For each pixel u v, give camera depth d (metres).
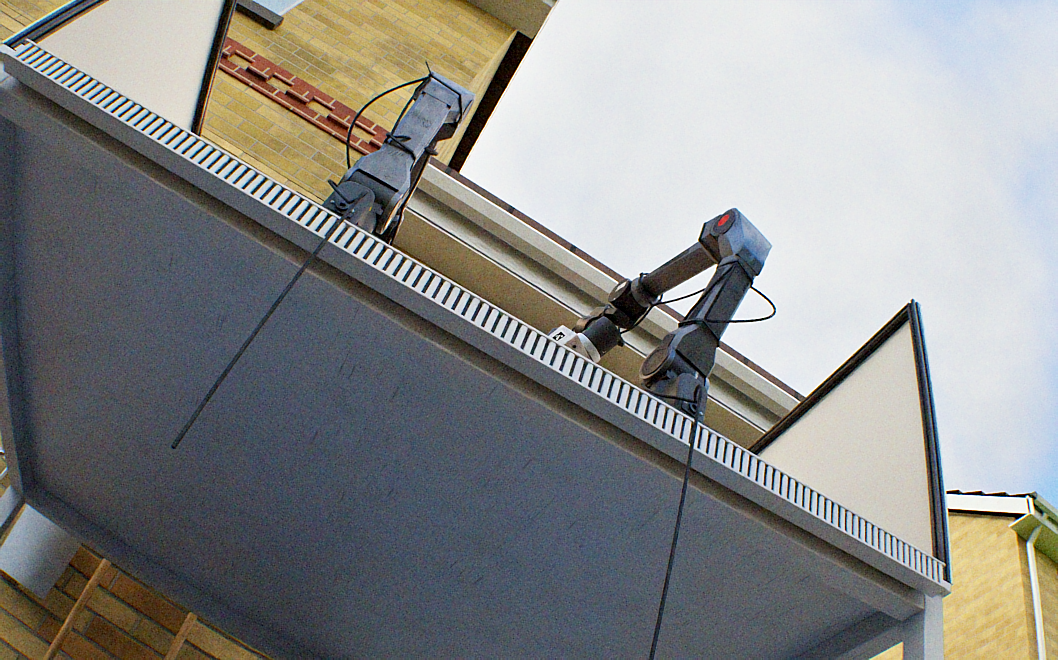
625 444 0.955
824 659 1.167
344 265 0.895
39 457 1.521
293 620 1.627
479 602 1.353
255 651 2.010
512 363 0.926
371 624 1.527
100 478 1.479
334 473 1.212
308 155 3.262
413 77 3.978
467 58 4.346
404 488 1.187
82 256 1.052
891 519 1.295
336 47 3.820
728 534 1.074
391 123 3.662
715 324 1.171
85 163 0.873
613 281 3.262
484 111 6.591
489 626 1.402
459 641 1.474
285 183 3.108
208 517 1.431
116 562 1.636
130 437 1.331
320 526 1.328
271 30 3.652
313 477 1.235
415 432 1.096
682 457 0.956
